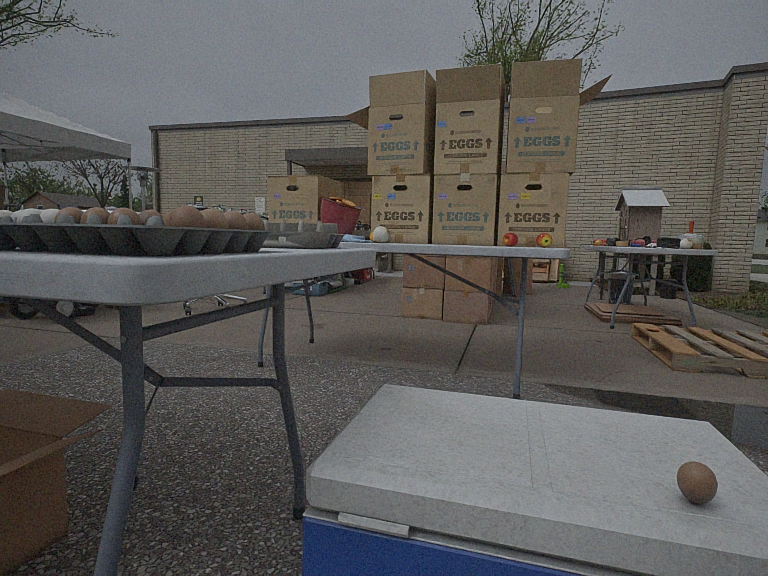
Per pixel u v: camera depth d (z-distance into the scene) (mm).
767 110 6974
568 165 2199
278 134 11096
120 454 636
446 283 4097
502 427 778
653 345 3177
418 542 596
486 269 3989
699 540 508
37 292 452
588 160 8675
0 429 1148
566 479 612
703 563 505
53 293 447
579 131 8699
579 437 746
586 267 8861
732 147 7204
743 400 2229
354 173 10663
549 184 2221
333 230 1105
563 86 2159
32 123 6144
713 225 7679
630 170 8385
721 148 7576
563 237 2225
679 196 8088
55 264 442
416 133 2370
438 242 2408
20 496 1004
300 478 1190
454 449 692
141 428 650
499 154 2398
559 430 772
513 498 569
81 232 509
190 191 11956
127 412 639
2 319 3735
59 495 1093
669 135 8072
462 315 4082
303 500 1205
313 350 2986
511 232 2299
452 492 586
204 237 553
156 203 12177
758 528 518
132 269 423
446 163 2358
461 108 2307
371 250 1078
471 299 4044
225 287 531
